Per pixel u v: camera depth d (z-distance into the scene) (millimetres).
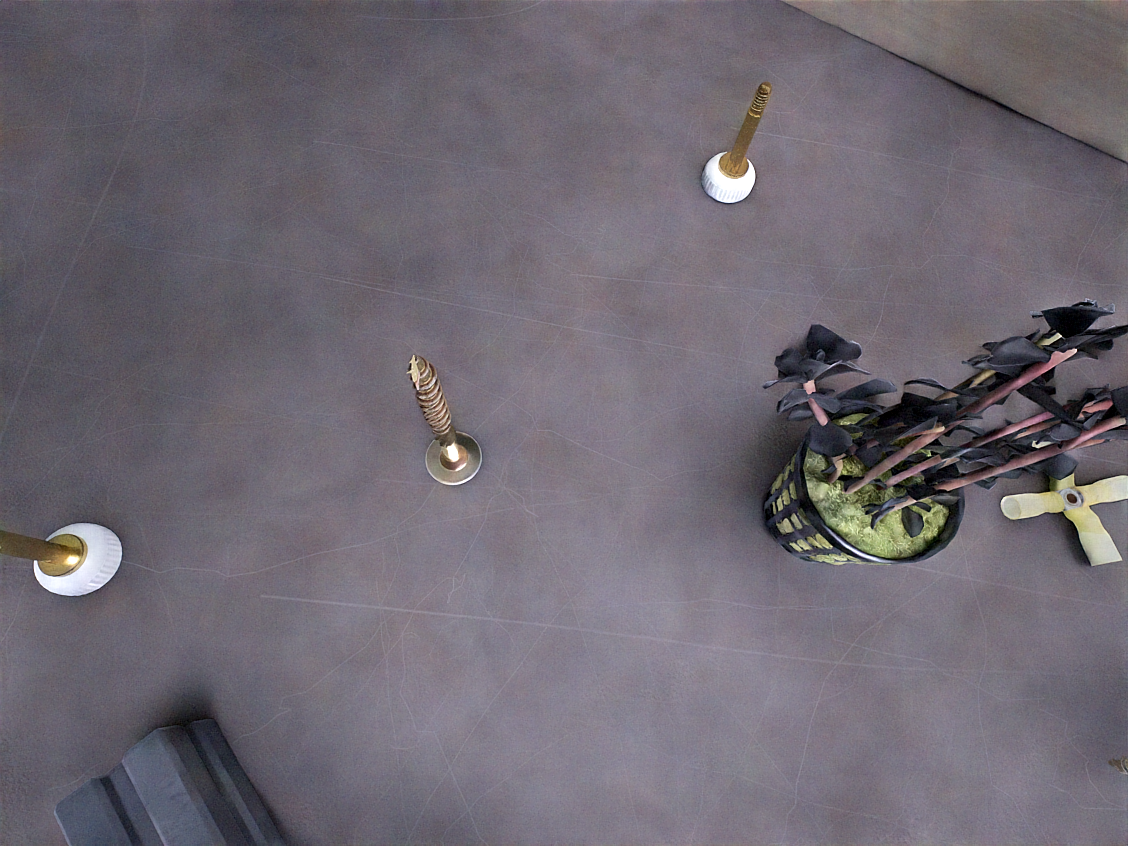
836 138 292
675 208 271
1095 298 264
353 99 285
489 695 194
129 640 195
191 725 176
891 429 129
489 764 187
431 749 188
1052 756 196
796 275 261
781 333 250
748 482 225
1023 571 218
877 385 120
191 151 269
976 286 264
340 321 241
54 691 188
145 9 300
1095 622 213
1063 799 192
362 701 192
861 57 314
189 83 283
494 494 218
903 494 178
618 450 227
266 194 262
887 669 203
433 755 187
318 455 220
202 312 240
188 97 280
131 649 194
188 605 199
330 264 251
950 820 188
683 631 204
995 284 265
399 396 231
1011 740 197
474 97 290
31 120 271
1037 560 220
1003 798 191
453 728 190
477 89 292
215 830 153
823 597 211
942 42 298
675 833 183
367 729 189
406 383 233
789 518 194
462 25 307
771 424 234
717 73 304
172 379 228
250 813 170
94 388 226
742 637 205
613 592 208
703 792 187
